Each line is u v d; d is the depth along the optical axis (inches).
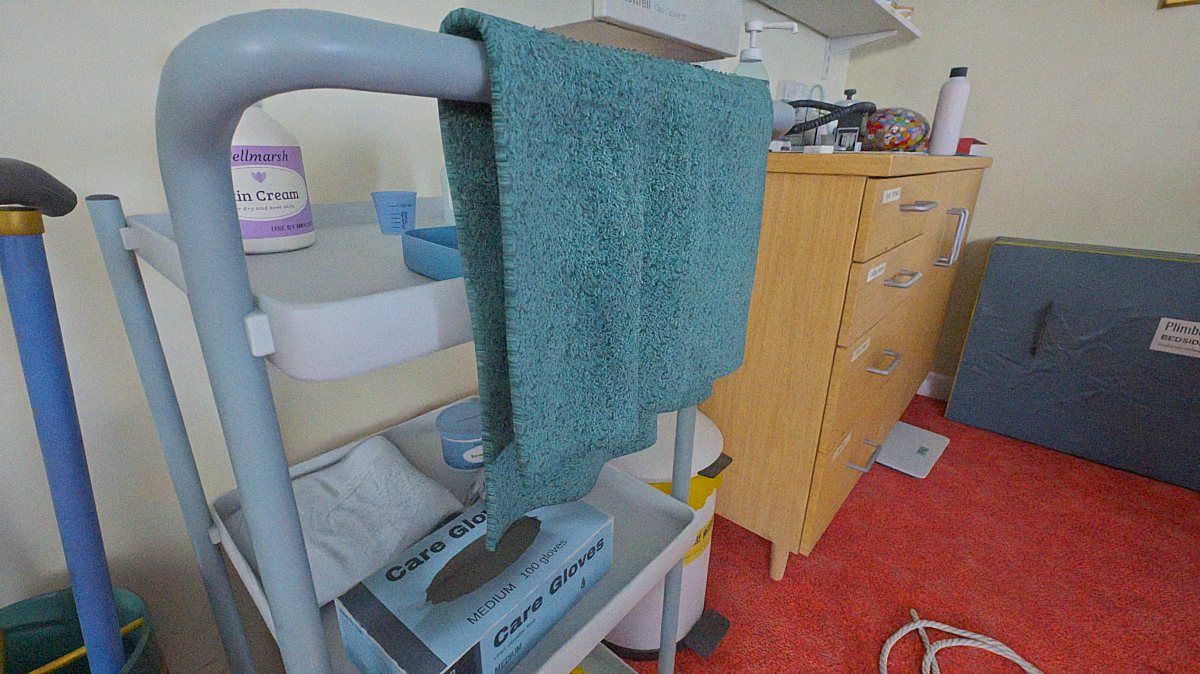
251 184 16.32
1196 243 54.52
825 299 32.20
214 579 21.10
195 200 7.08
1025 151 61.91
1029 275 58.80
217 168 7.05
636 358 10.37
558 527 18.75
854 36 62.83
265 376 8.68
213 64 5.35
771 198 32.99
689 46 28.33
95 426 20.31
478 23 6.81
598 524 18.86
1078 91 57.72
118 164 19.09
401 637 14.40
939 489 54.00
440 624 14.85
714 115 11.31
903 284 34.82
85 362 19.66
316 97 23.47
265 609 16.86
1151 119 54.58
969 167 49.50
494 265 9.20
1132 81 54.85
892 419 53.84
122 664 16.49
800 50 59.86
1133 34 54.03
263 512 9.07
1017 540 46.94
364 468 24.05
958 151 57.31
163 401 18.43
